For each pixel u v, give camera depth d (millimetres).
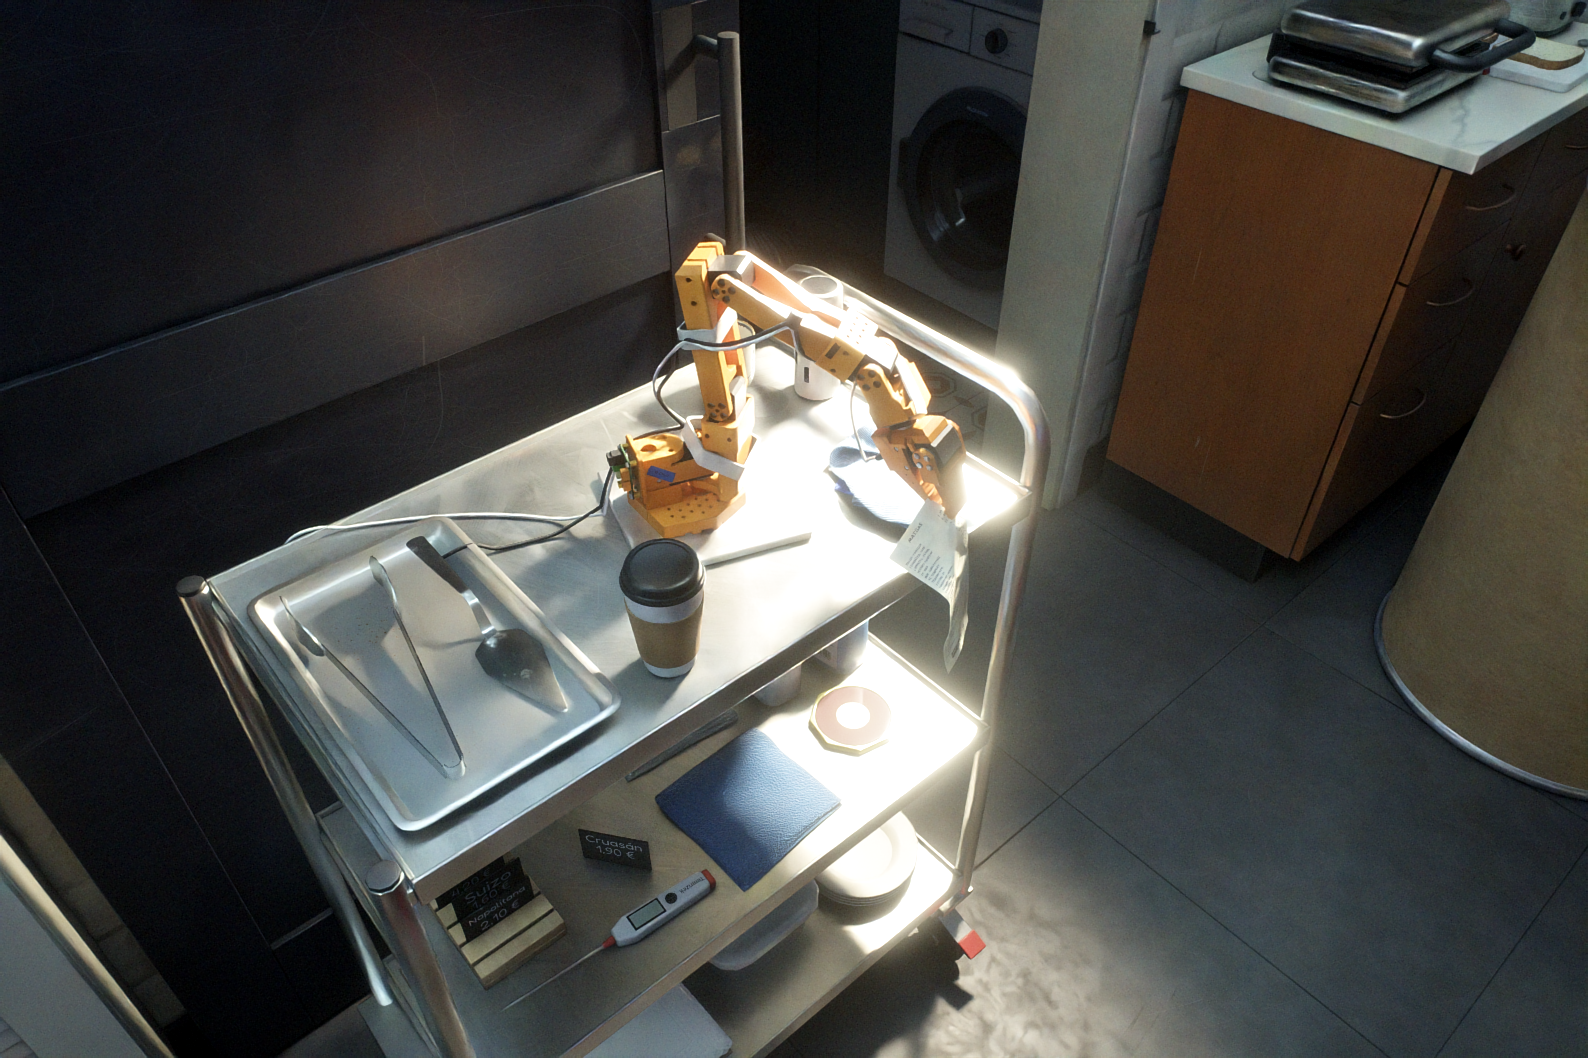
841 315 916
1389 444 2128
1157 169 2000
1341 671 2050
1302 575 2245
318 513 1159
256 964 1414
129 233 912
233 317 991
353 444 1146
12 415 913
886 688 1366
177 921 1294
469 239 1106
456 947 1106
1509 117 1690
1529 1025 1554
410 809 818
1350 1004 1577
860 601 970
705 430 982
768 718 1332
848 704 1337
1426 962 1624
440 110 1032
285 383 1054
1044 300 2156
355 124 987
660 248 1269
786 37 2963
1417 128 1659
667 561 864
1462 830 1792
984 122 2431
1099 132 1902
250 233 975
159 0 846
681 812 1216
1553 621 1702
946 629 2136
